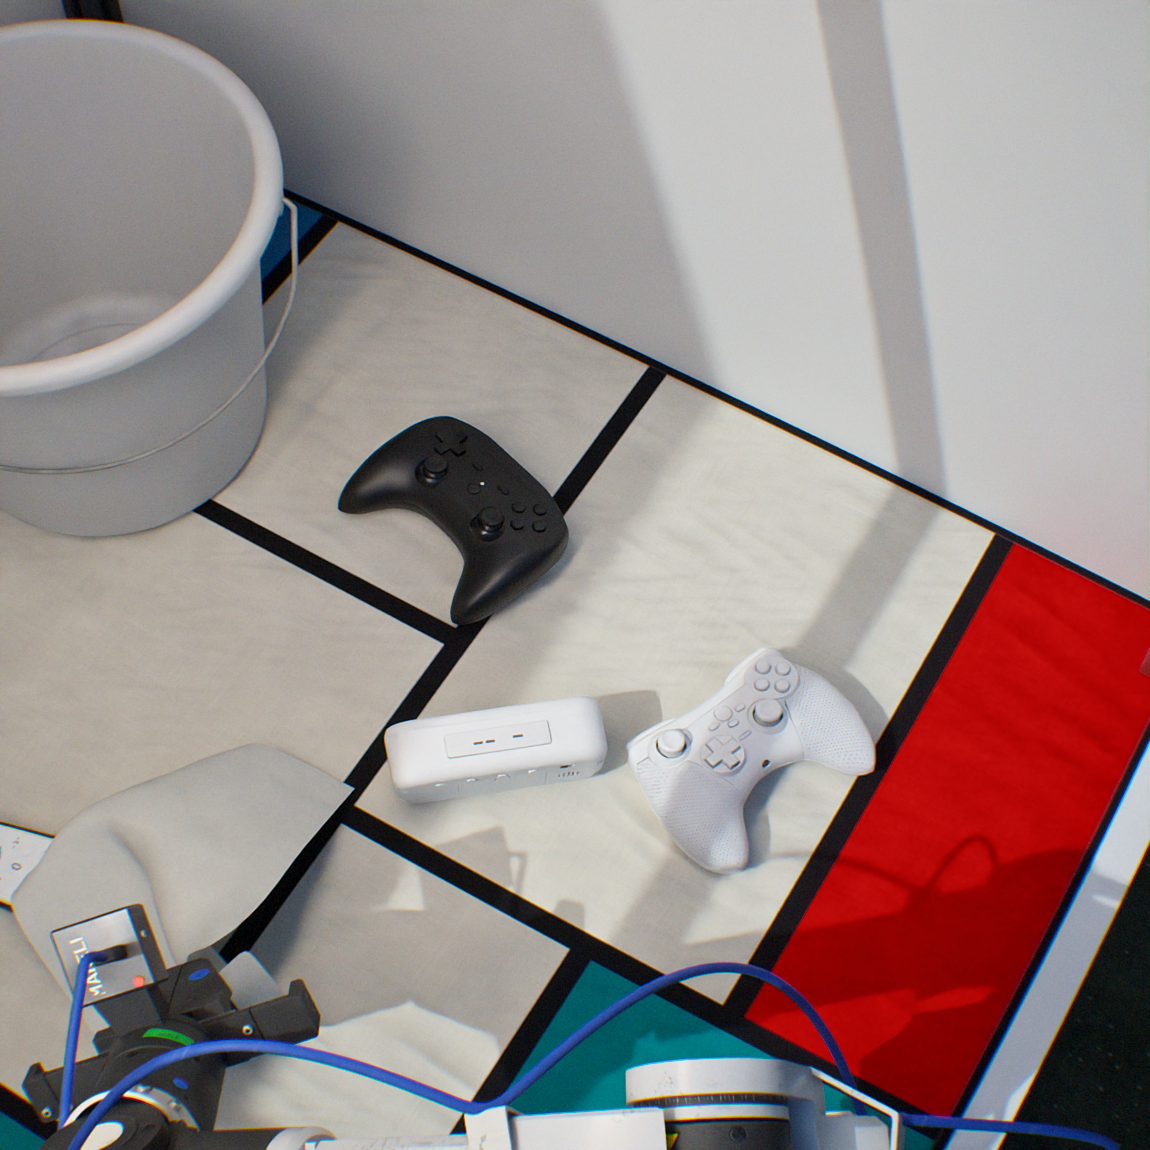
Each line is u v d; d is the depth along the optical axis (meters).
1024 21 0.767
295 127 1.183
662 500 1.153
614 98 0.977
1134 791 1.072
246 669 1.080
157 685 1.071
